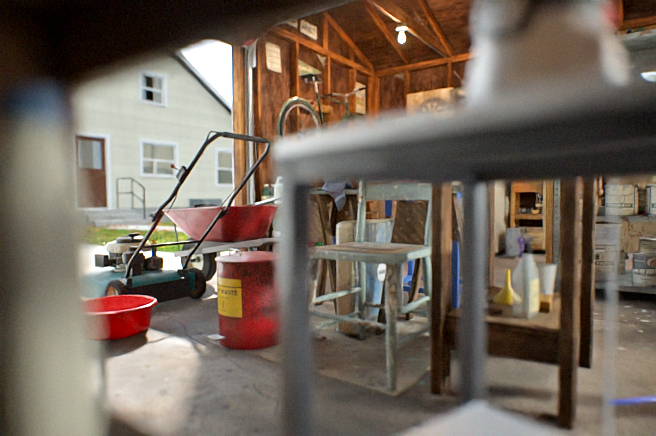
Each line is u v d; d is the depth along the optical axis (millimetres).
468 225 724
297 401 522
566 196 1184
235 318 1862
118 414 356
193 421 1267
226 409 1338
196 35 263
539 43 409
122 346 1927
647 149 225
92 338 273
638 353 1791
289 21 228
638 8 4547
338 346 1903
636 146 229
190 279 2837
